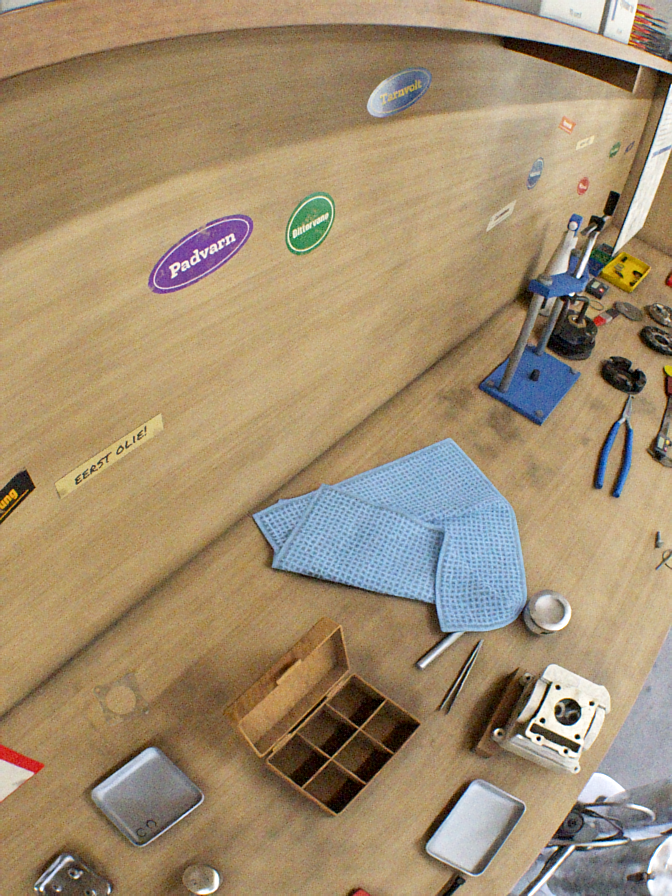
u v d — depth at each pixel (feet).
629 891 2.211
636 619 2.573
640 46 1.845
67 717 2.030
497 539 2.822
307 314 2.180
